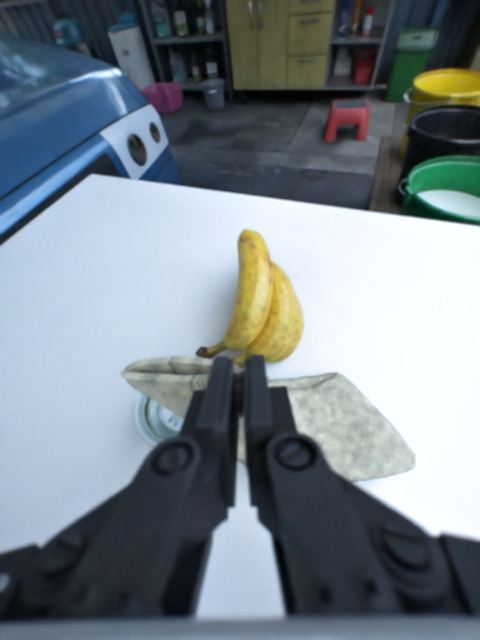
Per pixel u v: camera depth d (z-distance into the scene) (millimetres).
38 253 468
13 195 665
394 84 2498
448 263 366
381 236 408
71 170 766
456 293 337
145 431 238
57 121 786
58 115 794
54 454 273
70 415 295
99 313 375
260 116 2731
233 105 2981
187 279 396
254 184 2009
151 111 1043
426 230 406
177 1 2632
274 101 2929
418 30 2232
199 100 3182
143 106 1024
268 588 203
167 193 540
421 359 292
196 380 107
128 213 512
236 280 386
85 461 266
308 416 254
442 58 2512
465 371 280
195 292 380
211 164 2252
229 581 207
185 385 111
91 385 313
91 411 295
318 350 310
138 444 271
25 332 369
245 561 212
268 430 60
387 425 235
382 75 2762
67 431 285
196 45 3094
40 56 968
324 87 2562
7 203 653
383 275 365
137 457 264
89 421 289
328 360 302
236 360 276
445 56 2496
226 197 511
